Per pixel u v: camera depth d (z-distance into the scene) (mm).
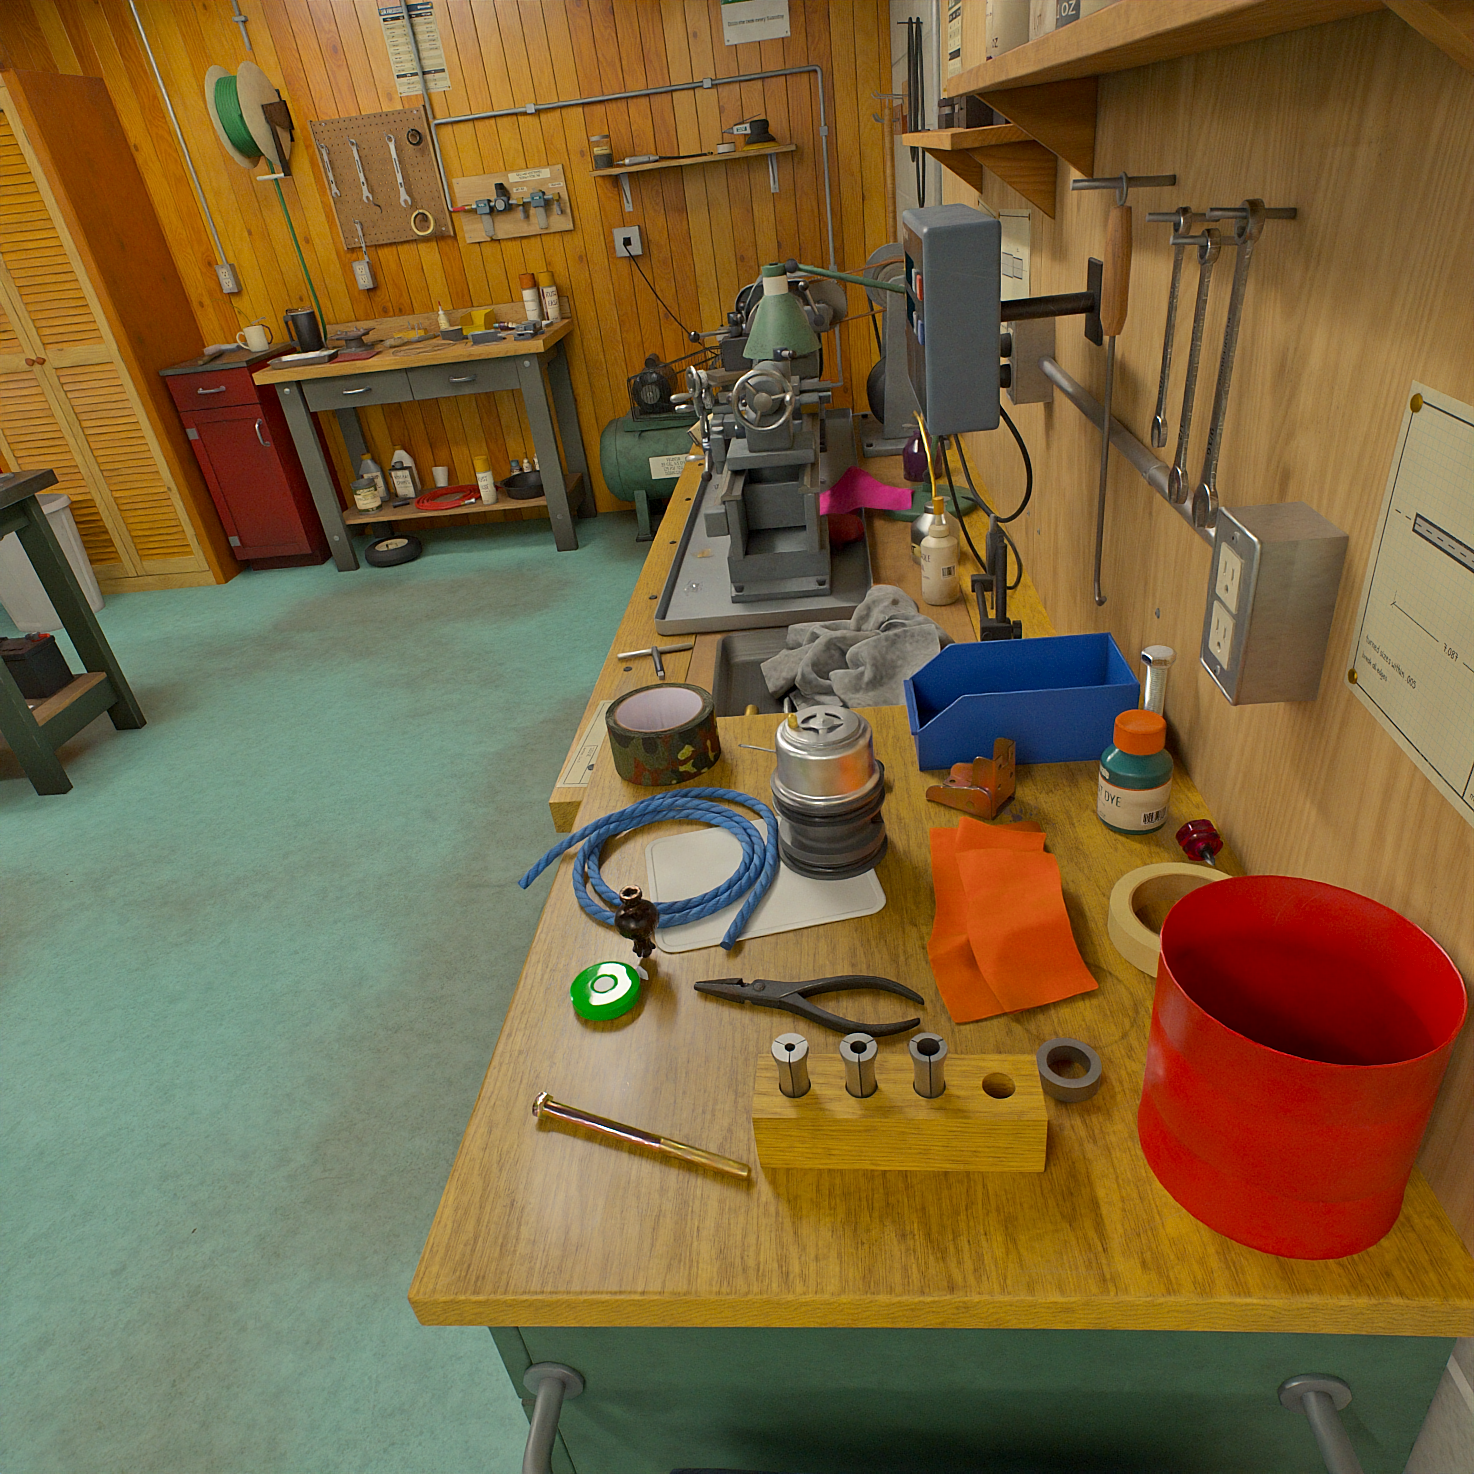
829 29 3730
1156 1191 539
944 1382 563
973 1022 654
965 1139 549
